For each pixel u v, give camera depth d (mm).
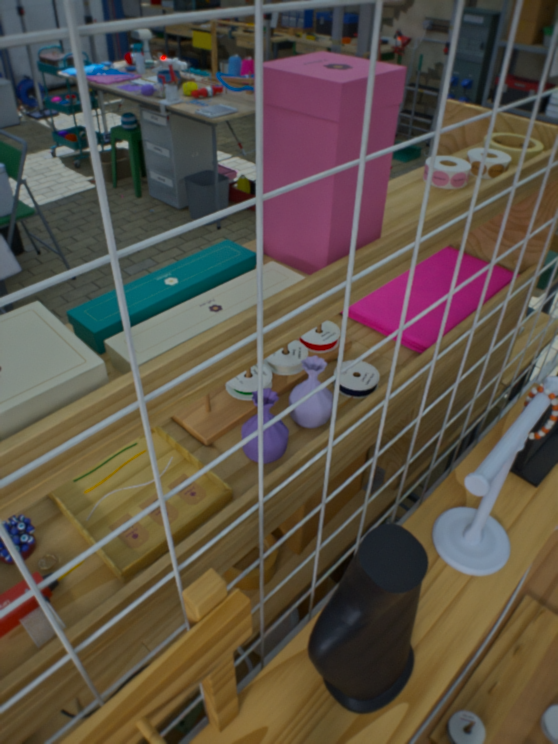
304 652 656
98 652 567
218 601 413
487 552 752
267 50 4883
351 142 537
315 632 529
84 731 344
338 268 558
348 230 607
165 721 769
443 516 799
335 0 295
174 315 517
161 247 3428
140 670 816
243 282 565
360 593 511
